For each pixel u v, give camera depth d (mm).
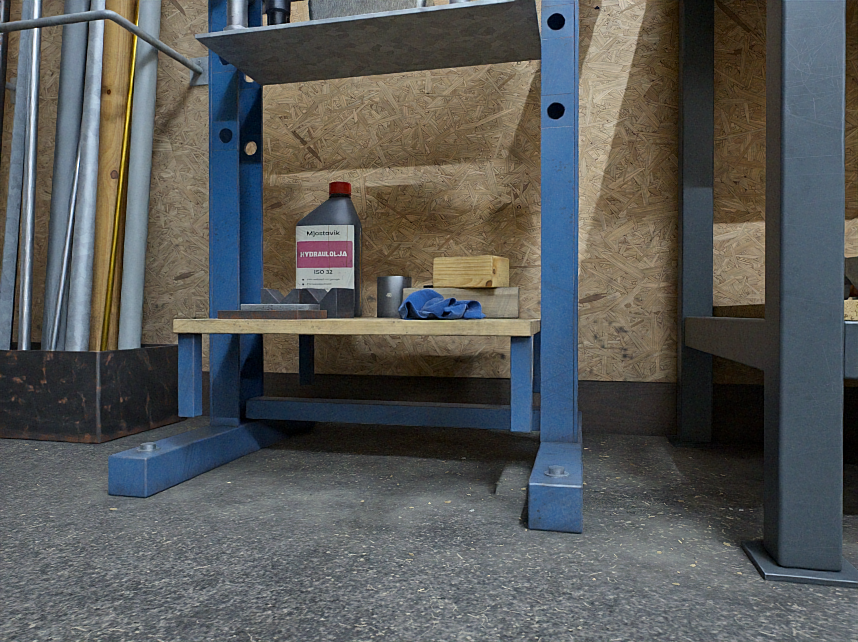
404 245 1247
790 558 536
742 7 1097
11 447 1045
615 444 1069
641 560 569
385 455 987
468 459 960
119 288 1247
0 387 1116
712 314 1045
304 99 1295
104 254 1228
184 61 1286
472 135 1213
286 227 1308
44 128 1450
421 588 512
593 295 1162
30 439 1103
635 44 1140
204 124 1351
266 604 484
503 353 1203
